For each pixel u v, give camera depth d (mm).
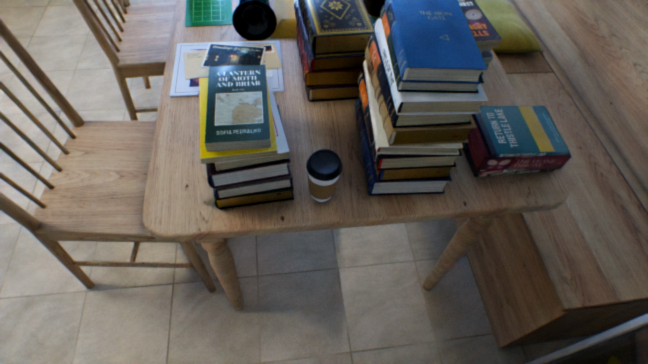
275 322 1385
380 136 705
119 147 1212
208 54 1017
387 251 1569
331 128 909
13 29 2208
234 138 652
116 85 1999
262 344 1340
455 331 1406
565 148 807
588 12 1413
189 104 924
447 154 718
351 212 785
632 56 1250
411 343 1373
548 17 1622
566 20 1523
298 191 805
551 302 1088
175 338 1332
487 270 1424
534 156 805
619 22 1288
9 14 2285
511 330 1292
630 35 1251
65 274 1430
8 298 1366
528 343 1377
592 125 1397
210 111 683
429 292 1483
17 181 1640
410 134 676
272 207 780
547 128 836
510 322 1296
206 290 1433
